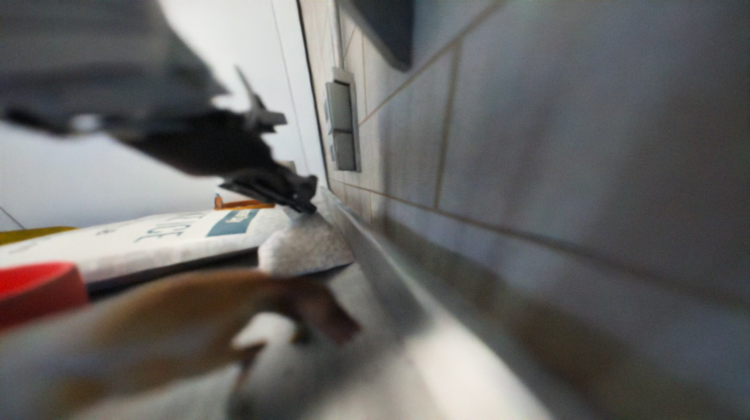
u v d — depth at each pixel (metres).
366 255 0.178
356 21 0.128
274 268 0.169
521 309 0.109
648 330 0.066
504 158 0.100
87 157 0.512
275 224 0.263
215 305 0.066
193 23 0.526
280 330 0.133
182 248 0.185
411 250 0.230
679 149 0.053
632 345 0.070
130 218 0.603
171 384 0.059
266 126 0.156
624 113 0.061
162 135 0.081
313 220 0.229
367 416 0.086
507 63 0.090
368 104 0.262
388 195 0.262
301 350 0.118
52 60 0.050
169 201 0.639
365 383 0.100
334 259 0.213
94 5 0.052
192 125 0.085
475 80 0.106
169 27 0.063
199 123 0.087
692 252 0.055
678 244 0.057
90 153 0.513
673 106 0.053
